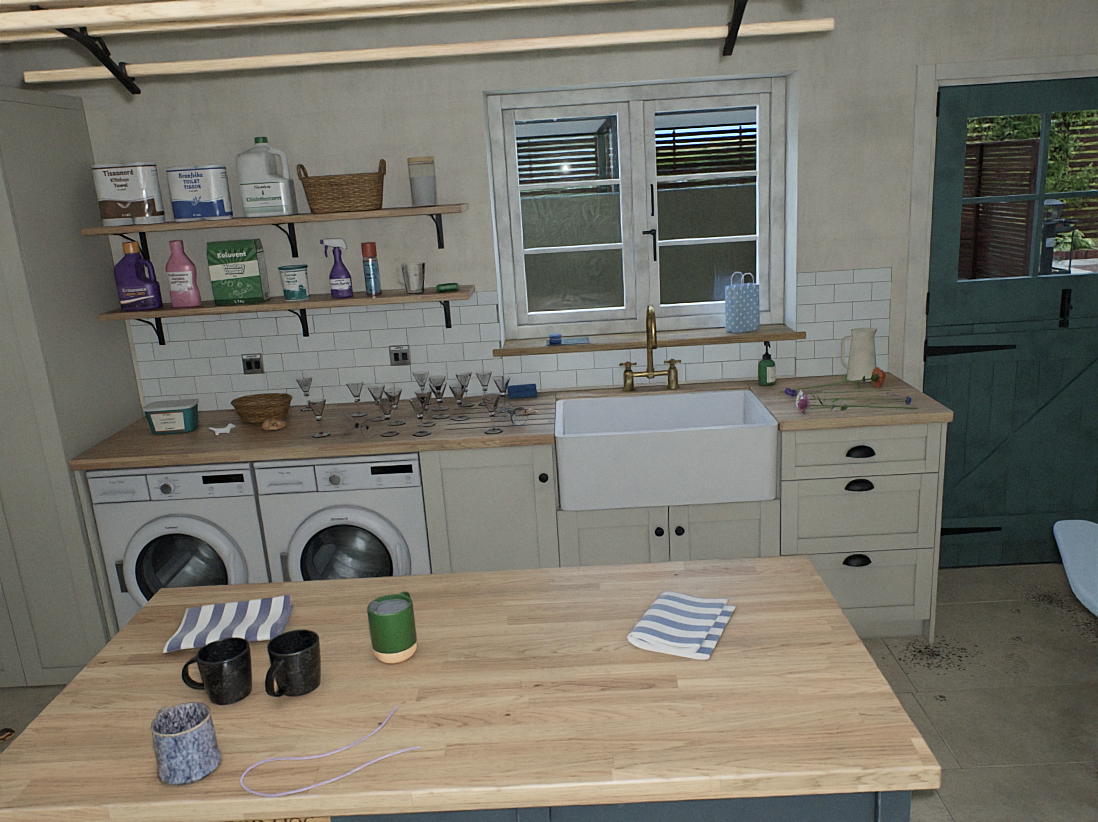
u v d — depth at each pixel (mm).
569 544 3207
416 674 1627
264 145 3276
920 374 3642
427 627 1795
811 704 1465
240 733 1482
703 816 1377
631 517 3177
